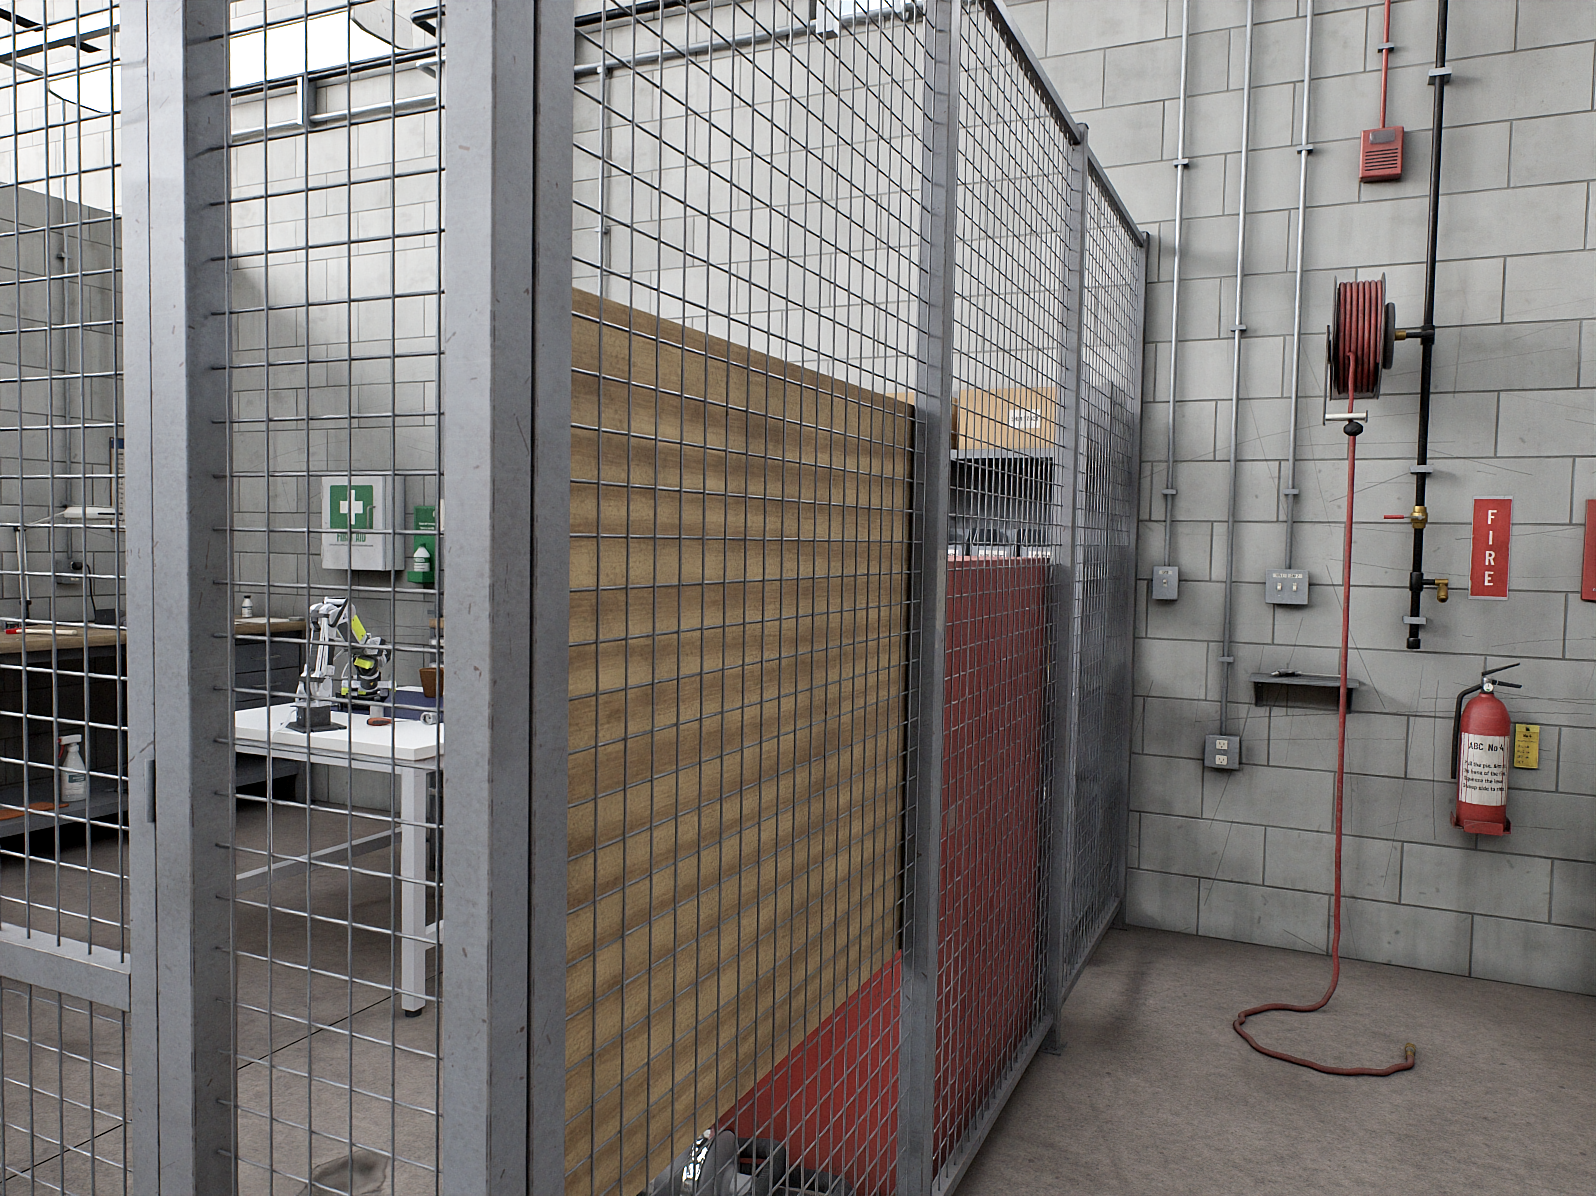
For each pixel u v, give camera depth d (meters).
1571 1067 2.989
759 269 4.551
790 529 1.536
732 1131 2.141
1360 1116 2.709
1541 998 3.448
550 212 0.957
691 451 1.291
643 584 1.160
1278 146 3.744
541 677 0.971
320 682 3.371
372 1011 3.200
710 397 1.326
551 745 0.987
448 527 0.924
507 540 0.924
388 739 3.234
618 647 1.173
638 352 1.186
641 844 1.228
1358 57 3.637
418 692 4.176
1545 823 3.504
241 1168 2.401
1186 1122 2.666
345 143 5.441
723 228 4.612
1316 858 3.779
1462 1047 3.097
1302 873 3.799
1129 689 3.962
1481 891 3.583
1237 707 3.864
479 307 0.902
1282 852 3.822
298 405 5.636
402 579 5.397
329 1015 3.168
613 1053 1.194
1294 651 3.783
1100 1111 2.710
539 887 0.979
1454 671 3.591
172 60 1.038
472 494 0.913
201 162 1.051
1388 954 3.700
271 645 5.395
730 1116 2.457
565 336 0.983
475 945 0.929
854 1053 2.329
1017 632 2.574
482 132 0.895
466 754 0.925
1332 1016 3.287
